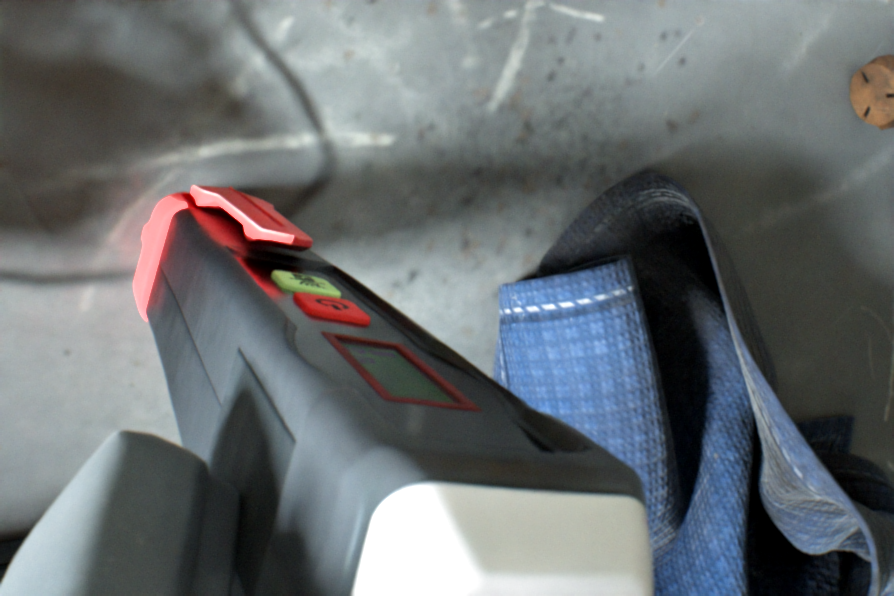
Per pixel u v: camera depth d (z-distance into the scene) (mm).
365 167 196
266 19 183
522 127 213
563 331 192
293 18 186
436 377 77
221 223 138
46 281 168
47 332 169
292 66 187
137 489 60
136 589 52
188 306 112
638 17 226
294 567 54
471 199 208
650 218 223
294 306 92
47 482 171
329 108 191
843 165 265
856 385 276
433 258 205
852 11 261
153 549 56
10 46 162
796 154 256
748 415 209
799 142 256
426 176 203
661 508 193
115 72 170
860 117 261
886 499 250
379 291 200
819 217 262
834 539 206
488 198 211
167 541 57
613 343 190
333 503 52
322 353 75
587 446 63
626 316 191
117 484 60
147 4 172
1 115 162
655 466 191
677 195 217
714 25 238
